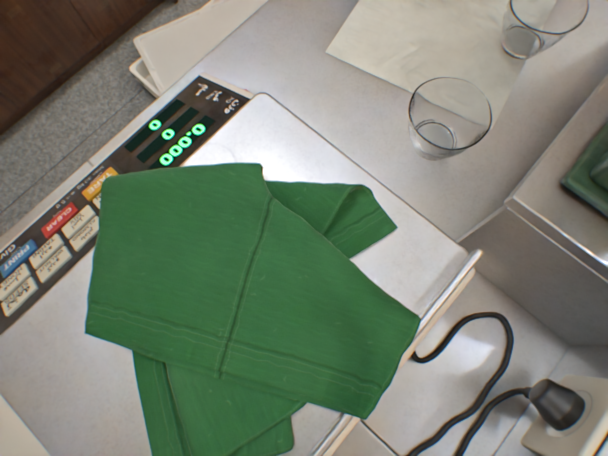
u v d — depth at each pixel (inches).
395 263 13.82
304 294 13.04
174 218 13.93
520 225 13.54
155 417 12.46
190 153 16.59
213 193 13.75
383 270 13.76
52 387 12.90
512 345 17.57
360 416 11.51
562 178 12.81
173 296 12.93
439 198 19.77
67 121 60.87
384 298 12.69
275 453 11.86
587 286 13.48
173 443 12.23
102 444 12.41
